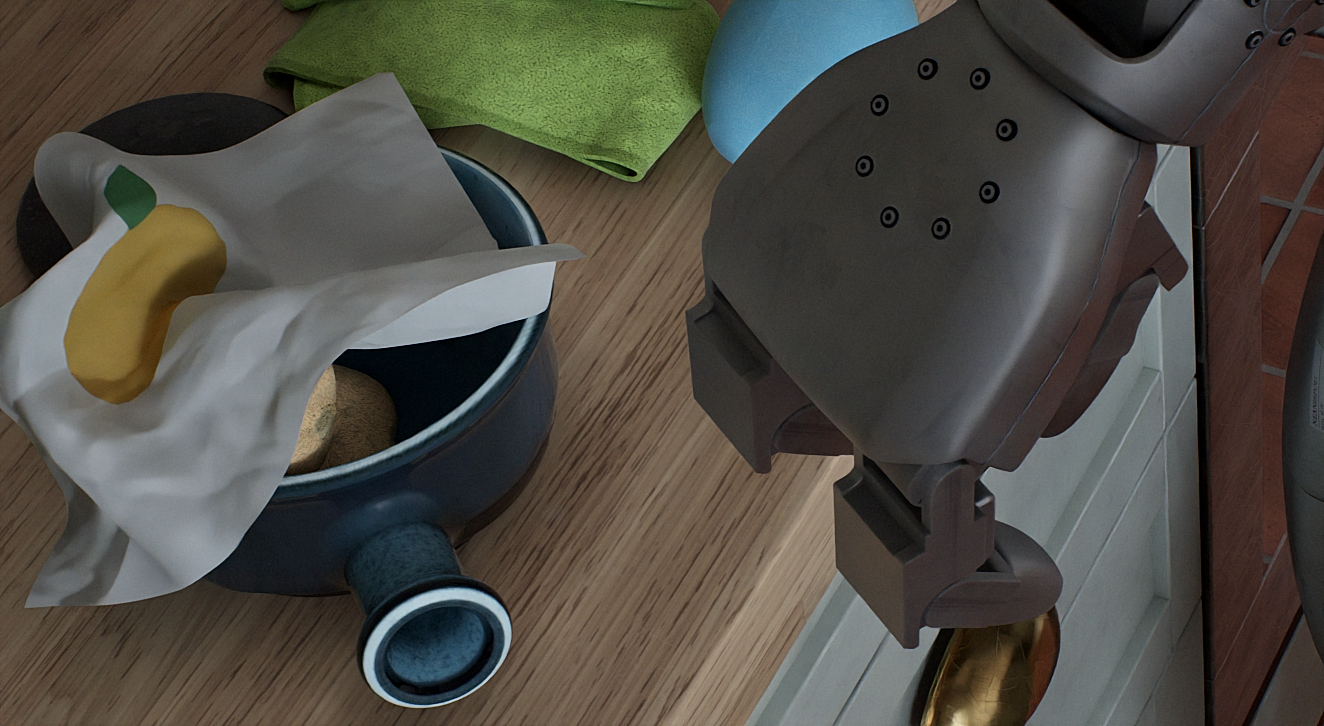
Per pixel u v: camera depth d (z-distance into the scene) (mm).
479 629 837
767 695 1032
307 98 1024
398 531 845
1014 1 639
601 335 950
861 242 663
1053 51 635
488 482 868
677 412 924
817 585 914
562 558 891
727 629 865
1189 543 1416
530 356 859
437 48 1016
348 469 835
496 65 1005
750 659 883
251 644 884
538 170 1004
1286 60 1350
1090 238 648
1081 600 1291
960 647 1159
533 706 856
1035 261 642
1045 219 642
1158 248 709
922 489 667
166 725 868
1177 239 1283
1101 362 732
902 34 670
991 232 645
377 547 843
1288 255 1661
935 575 689
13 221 1021
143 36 1078
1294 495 1359
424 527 849
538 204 993
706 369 729
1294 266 1733
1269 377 1679
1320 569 1381
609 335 949
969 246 647
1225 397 1397
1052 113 643
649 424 922
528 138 997
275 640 884
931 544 679
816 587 914
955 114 653
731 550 884
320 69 1027
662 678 856
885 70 666
